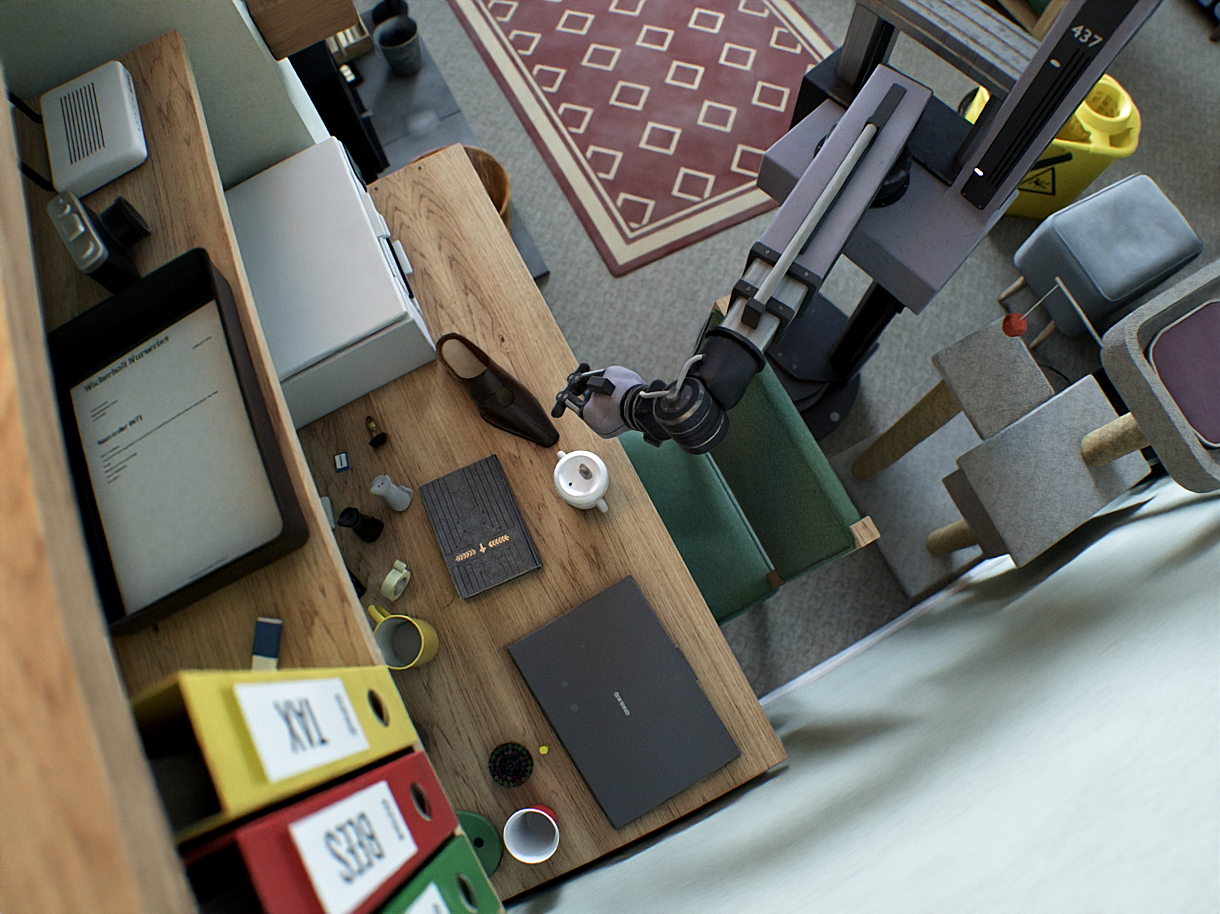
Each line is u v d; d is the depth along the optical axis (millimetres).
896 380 2014
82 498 646
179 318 711
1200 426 880
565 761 1059
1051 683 755
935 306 2082
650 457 1457
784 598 1844
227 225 760
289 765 363
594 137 2276
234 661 611
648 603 1107
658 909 736
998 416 1184
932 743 809
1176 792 421
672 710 1055
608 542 1159
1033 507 1297
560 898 943
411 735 580
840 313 1907
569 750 1040
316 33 1110
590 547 1157
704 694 1063
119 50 868
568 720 1054
